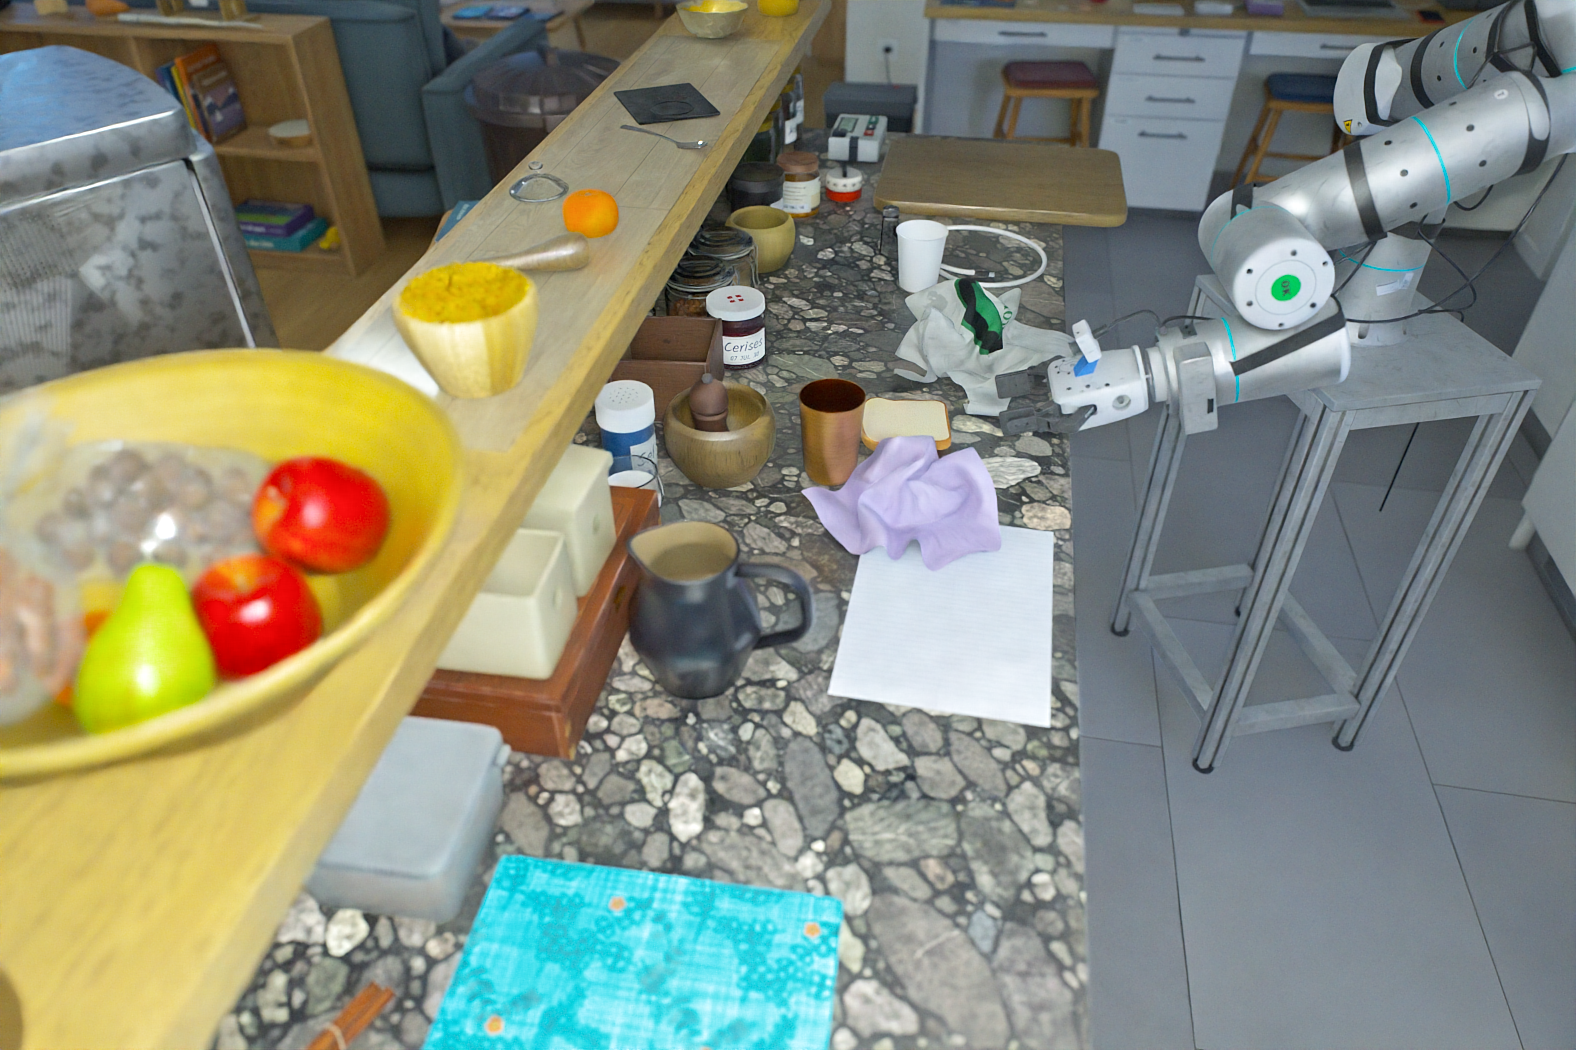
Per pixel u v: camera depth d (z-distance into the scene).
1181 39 3.712
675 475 1.334
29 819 0.617
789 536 1.239
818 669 1.076
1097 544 2.638
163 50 3.520
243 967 0.576
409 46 3.522
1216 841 1.975
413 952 0.843
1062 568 1.193
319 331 3.507
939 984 0.820
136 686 0.595
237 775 0.640
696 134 1.489
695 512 1.276
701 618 0.971
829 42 5.651
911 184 2.006
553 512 0.973
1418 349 1.679
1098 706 2.231
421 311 0.910
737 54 1.789
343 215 3.672
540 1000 0.810
